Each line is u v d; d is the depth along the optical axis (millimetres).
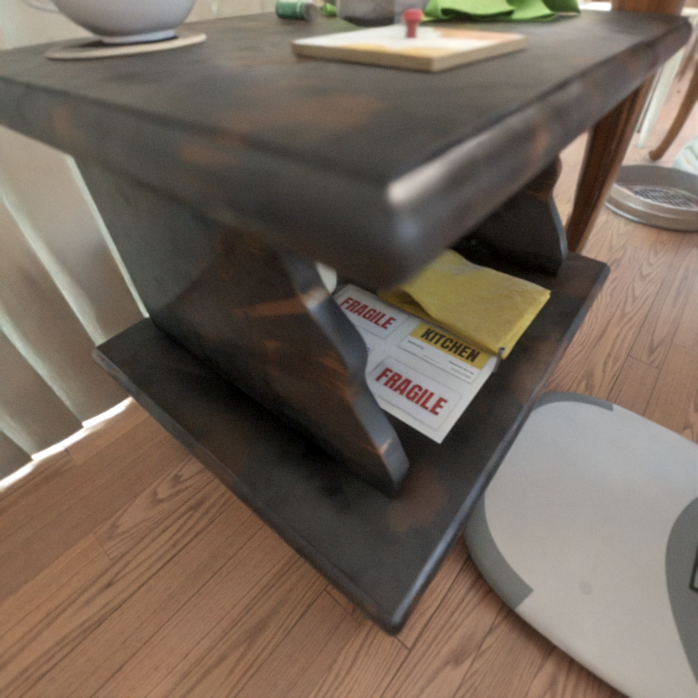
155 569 482
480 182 101
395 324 462
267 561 487
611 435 550
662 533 453
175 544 503
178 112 121
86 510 537
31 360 529
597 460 523
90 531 516
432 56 150
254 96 133
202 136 113
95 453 602
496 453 345
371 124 105
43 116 164
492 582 432
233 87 145
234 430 364
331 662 413
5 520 528
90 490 558
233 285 274
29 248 461
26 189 434
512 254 541
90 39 299
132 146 128
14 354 500
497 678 398
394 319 467
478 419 366
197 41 244
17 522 526
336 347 234
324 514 307
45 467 586
